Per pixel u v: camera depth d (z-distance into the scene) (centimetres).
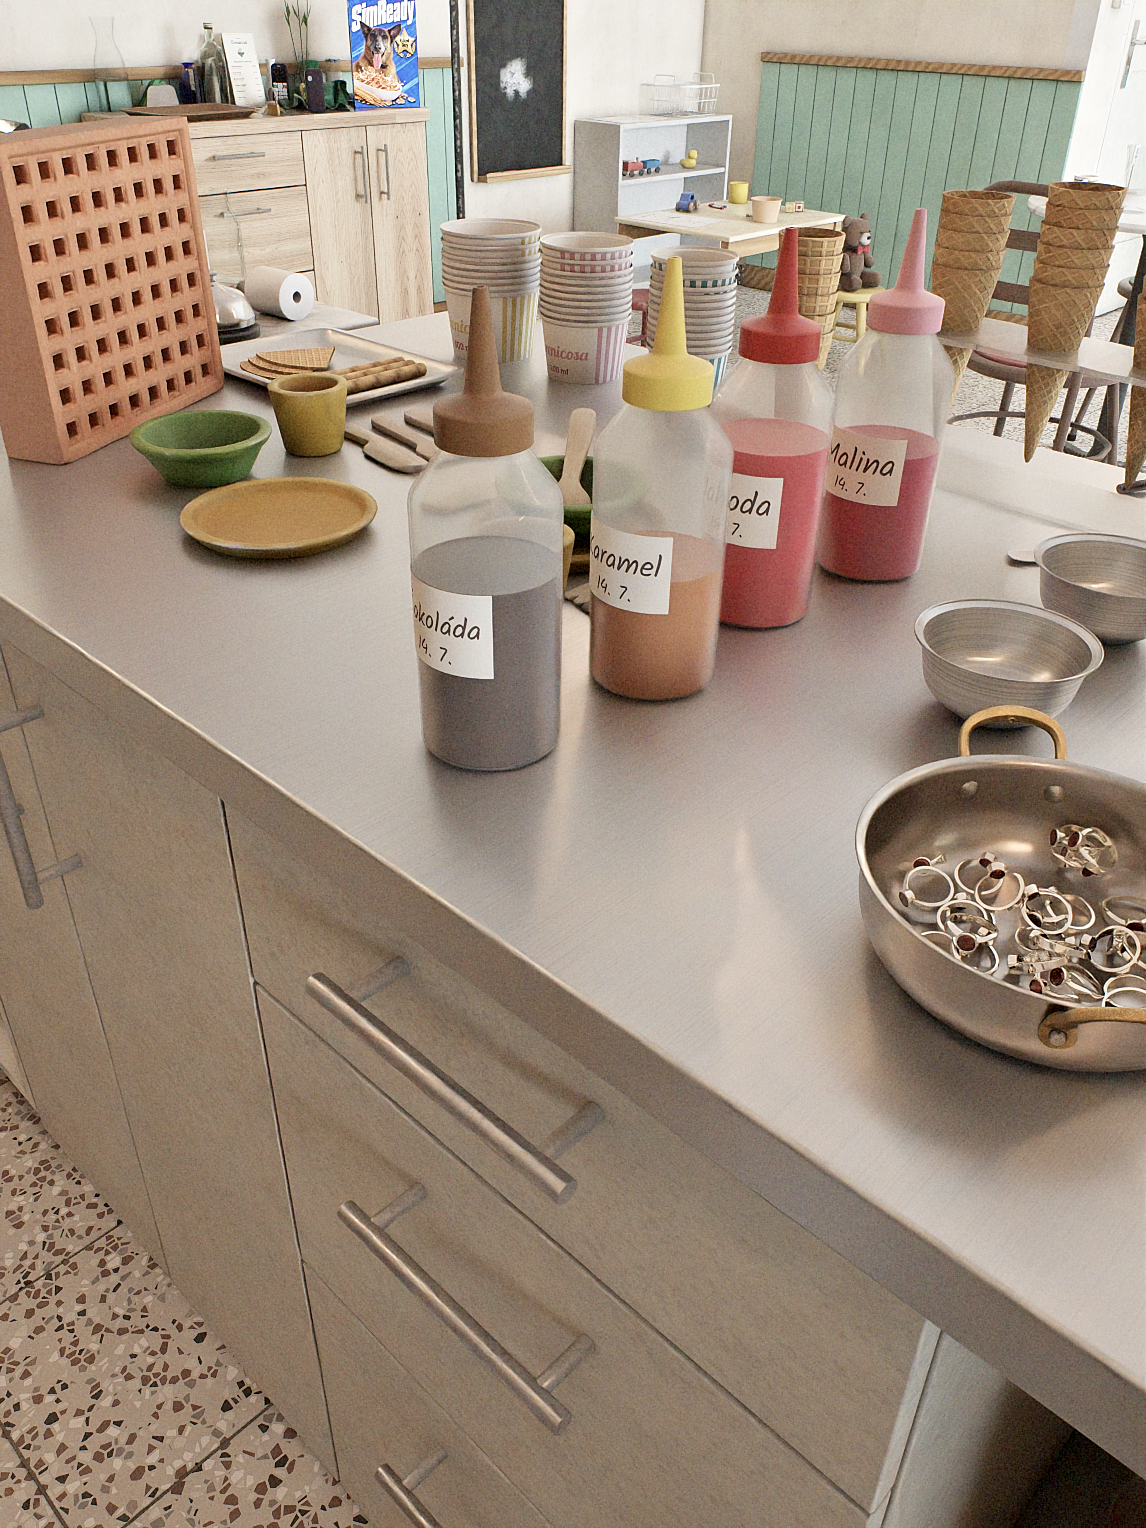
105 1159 121.7
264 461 92.0
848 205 523.6
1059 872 50.4
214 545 75.9
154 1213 115.6
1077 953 43.8
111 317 92.5
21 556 76.4
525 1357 66.4
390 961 58.0
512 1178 59.1
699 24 538.6
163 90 373.0
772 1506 53.5
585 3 489.3
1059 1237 35.9
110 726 74.0
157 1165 107.7
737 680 64.3
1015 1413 70.2
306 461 92.2
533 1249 60.5
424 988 57.9
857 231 430.9
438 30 446.0
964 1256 35.3
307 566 75.8
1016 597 73.6
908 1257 36.7
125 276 93.1
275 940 68.6
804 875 50.3
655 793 55.2
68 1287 132.3
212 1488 115.0
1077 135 454.9
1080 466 94.1
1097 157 474.1
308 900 63.4
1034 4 444.7
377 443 94.0
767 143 539.1
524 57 476.4
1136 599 64.2
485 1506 80.6
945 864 50.6
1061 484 90.6
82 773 81.1
